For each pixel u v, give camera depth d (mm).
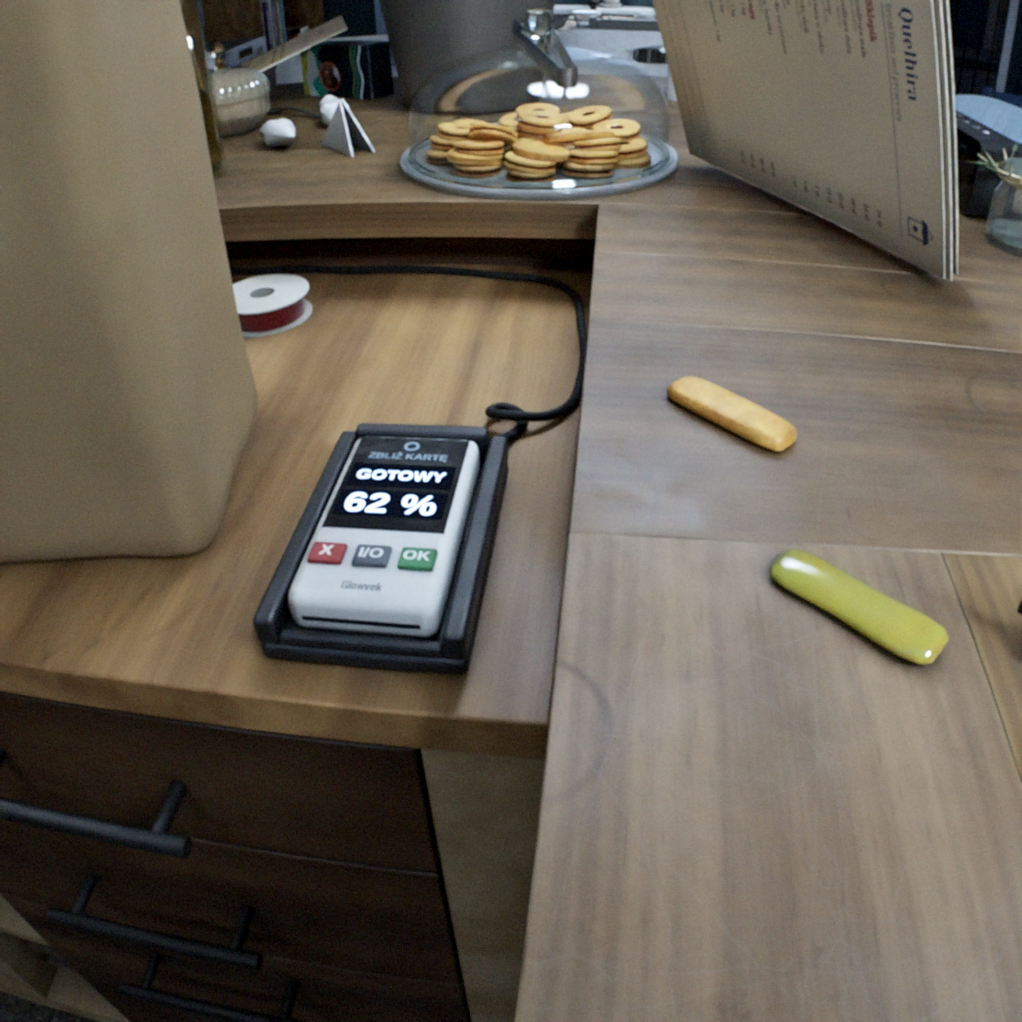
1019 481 353
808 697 266
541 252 760
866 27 441
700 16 588
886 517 336
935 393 414
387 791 420
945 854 217
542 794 242
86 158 316
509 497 493
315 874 495
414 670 385
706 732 257
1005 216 639
